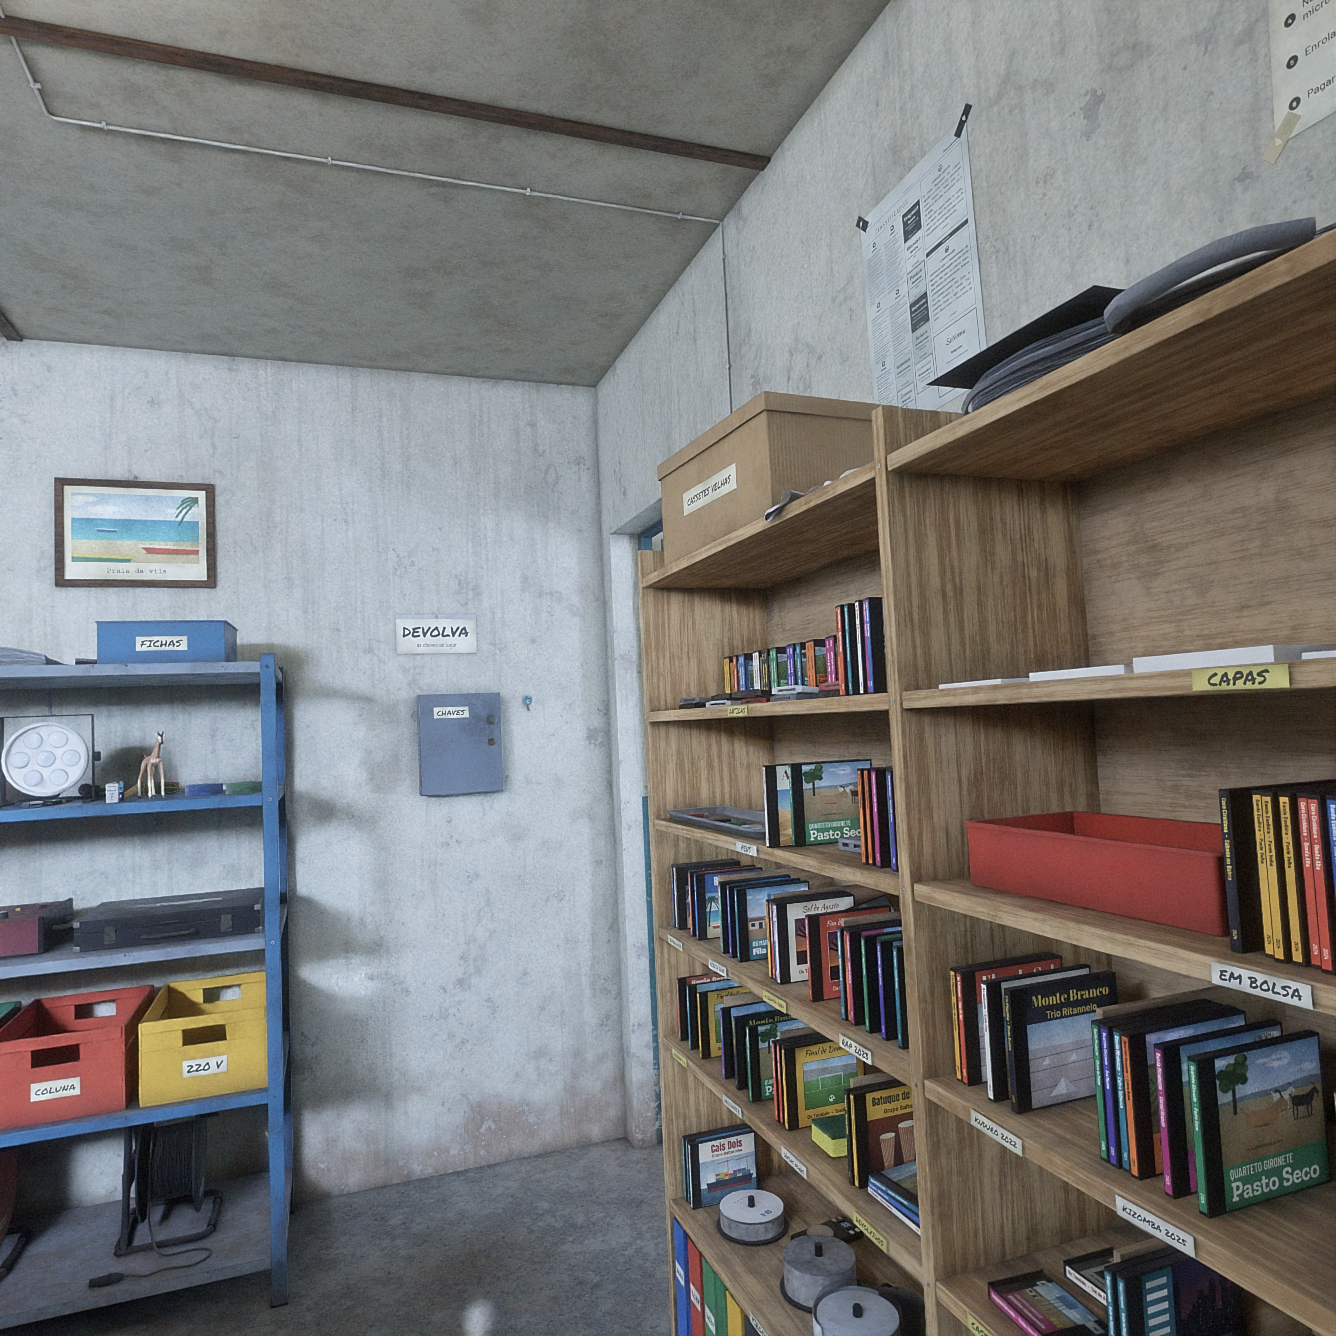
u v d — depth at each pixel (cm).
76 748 234.8
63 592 266.7
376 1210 269.8
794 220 188.0
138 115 175.2
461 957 297.0
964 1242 104.1
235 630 260.5
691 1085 187.3
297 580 288.5
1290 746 92.3
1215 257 69.3
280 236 219.4
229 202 204.7
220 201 204.2
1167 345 73.4
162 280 237.7
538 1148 300.9
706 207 215.1
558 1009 306.4
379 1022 287.3
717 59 167.1
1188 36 102.6
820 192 178.1
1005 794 110.4
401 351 288.3
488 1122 296.2
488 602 308.2
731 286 217.3
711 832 161.0
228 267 232.7
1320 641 89.2
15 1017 233.4
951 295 141.4
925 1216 103.6
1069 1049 96.4
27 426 266.7
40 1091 215.6
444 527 305.1
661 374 263.0
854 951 123.1
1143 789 109.0
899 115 153.5
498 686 307.3
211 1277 221.9
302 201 205.5
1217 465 99.1
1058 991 96.4
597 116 181.3
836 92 171.9
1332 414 87.7
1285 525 92.2
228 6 150.2
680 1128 185.9
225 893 256.3
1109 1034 82.4
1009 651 112.1
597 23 157.3
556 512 318.4
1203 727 101.4
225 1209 250.7
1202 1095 73.9
